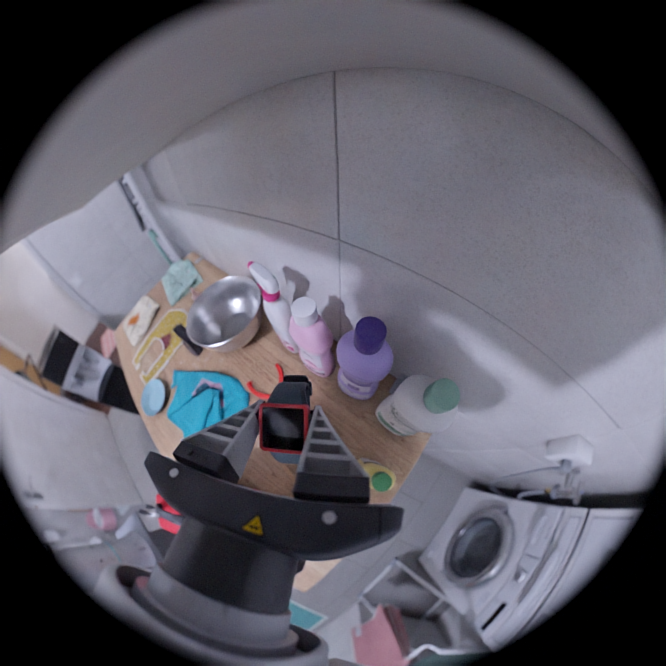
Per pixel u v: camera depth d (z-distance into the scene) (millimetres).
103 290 863
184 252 1001
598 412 110
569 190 52
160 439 391
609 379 85
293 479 356
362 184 173
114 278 917
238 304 580
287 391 156
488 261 150
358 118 112
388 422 361
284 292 511
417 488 980
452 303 220
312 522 60
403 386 262
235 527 53
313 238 287
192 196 395
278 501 68
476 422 386
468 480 951
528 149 56
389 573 662
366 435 408
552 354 149
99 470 643
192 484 67
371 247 237
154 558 182
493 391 274
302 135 152
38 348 828
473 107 58
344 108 108
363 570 695
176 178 361
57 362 404
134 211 622
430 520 848
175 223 681
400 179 146
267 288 314
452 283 199
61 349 435
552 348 145
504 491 734
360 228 223
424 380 250
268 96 116
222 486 71
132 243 933
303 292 446
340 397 456
